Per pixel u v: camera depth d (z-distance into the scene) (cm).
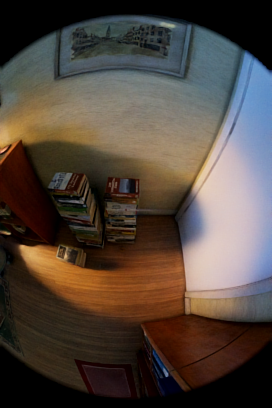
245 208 44.0
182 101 44.2
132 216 83.5
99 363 39.4
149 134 63.1
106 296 88.3
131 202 73.0
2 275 64.8
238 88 22.5
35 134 50.4
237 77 17.8
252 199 39.0
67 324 64.6
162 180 94.6
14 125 37.8
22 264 86.6
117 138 64.5
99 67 26.6
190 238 101.2
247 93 19.7
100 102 44.9
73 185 56.0
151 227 126.2
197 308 67.6
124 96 43.5
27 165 62.0
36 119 42.4
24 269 84.4
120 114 52.2
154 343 35.0
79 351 46.2
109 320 75.3
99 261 104.7
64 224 118.9
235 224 51.0
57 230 114.5
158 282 98.4
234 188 51.9
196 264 86.3
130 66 27.9
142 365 30.6
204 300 63.1
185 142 66.5
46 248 102.7
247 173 40.9
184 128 58.4
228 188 57.0
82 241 101.8
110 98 43.7
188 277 94.9
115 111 50.4
